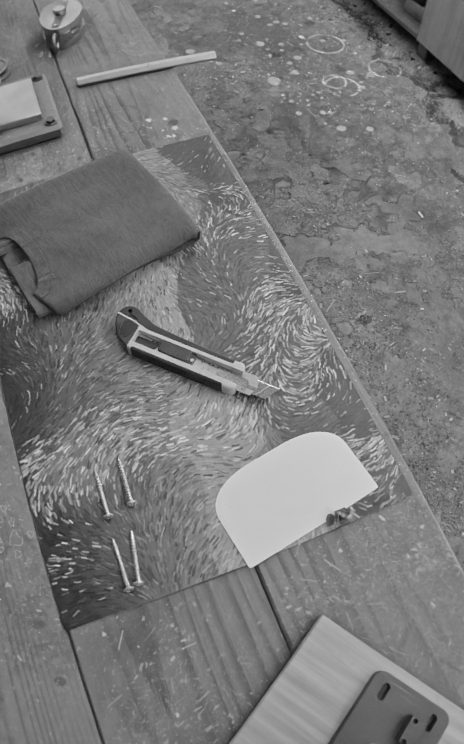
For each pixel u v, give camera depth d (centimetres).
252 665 46.1
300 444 56.0
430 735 41.0
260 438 56.5
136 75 88.0
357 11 259.2
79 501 53.3
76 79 87.9
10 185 75.2
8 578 49.7
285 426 57.2
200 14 256.7
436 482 140.9
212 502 53.3
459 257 177.9
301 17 255.3
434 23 213.7
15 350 61.7
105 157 73.4
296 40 243.6
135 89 85.9
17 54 93.0
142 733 43.2
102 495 53.2
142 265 66.6
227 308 64.2
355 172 197.4
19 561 50.5
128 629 47.6
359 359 159.1
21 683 45.1
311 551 51.0
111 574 49.9
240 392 59.1
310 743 41.8
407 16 238.2
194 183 74.5
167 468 55.0
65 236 67.2
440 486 140.3
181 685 45.2
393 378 156.0
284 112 214.9
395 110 216.8
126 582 49.0
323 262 176.4
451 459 143.9
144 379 59.9
